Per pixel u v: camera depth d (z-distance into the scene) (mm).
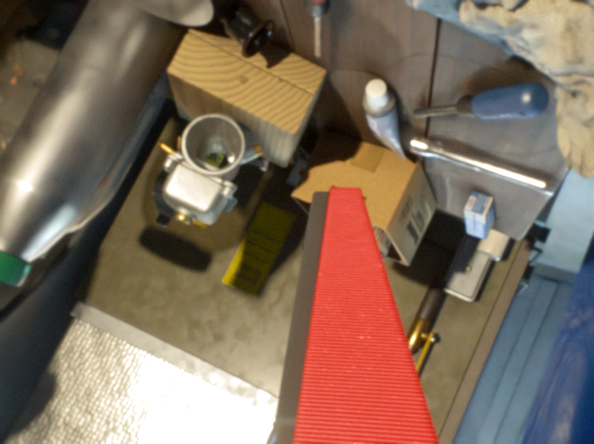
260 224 1366
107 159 719
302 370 56
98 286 1379
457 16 508
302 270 66
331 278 63
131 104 722
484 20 447
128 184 1488
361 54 654
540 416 1770
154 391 1334
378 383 52
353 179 850
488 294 1277
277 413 53
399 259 953
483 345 1258
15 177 677
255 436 1289
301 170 1367
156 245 1384
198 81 704
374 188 838
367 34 614
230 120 719
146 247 1386
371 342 56
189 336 1330
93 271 1388
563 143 528
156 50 728
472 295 1235
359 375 52
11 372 1379
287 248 1347
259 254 1351
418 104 699
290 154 789
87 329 1381
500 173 737
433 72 635
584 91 469
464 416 4305
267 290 1332
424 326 1232
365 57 656
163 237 1386
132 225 1401
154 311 1351
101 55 700
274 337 1309
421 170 853
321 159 873
